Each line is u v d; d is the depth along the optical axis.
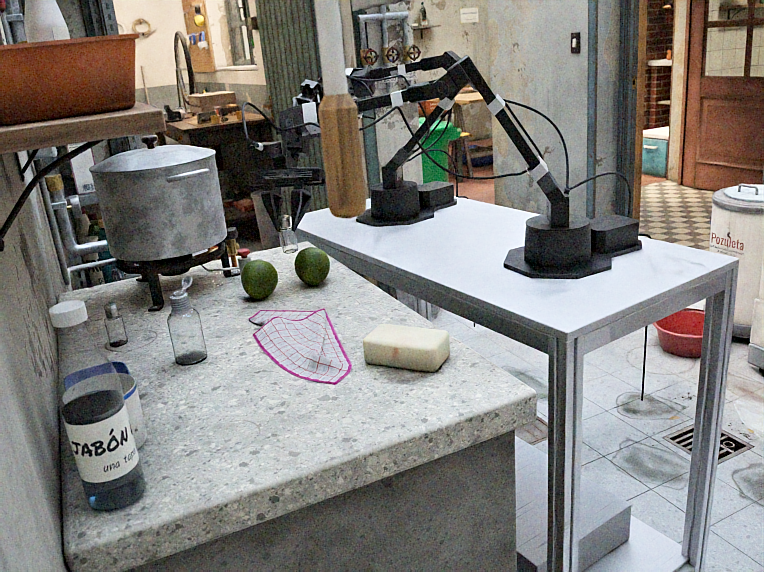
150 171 1.186
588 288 1.166
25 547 0.494
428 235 1.566
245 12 5.310
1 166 0.950
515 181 4.624
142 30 6.623
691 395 2.405
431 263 1.370
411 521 0.842
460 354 0.979
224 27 5.926
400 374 0.936
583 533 1.451
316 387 0.922
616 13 3.638
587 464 2.082
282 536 0.762
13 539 0.461
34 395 0.742
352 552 0.814
